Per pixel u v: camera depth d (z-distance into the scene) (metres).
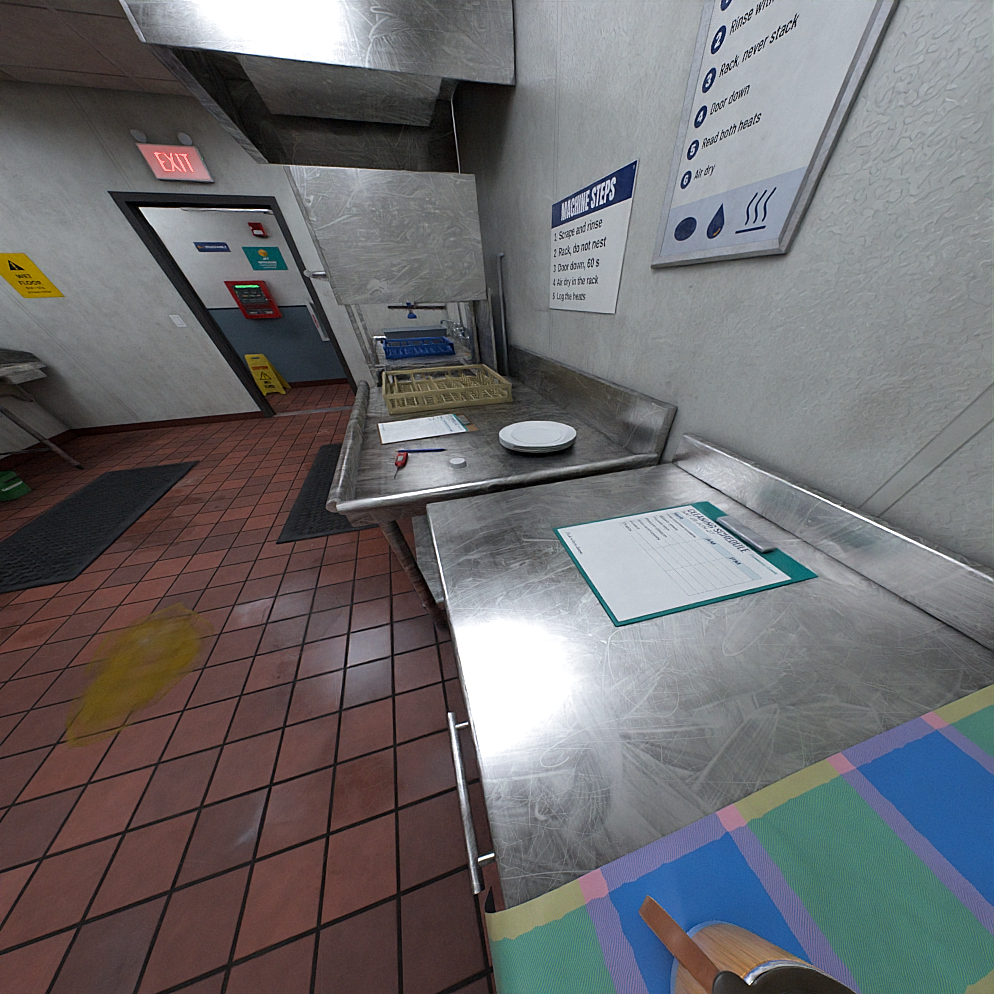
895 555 0.433
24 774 0.926
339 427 3.300
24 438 2.822
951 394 0.371
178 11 0.791
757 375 0.571
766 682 0.352
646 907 0.182
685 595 0.449
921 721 0.317
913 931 0.215
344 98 1.319
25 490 2.298
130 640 1.284
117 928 0.695
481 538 0.569
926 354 0.380
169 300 2.764
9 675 1.175
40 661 1.218
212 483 2.363
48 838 0.814
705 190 0.560
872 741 0.304
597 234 0.853
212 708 1.063
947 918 0.219
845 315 0.438
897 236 0.376
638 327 0.815
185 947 0.672
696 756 0.298
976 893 0.228
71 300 2.609
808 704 0.333
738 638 0.397
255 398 3.459
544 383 1.411
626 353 0.887
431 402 1.412
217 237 3.544
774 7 0.414
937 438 0.391
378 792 0.874
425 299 1.480
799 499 0.530
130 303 2.713
